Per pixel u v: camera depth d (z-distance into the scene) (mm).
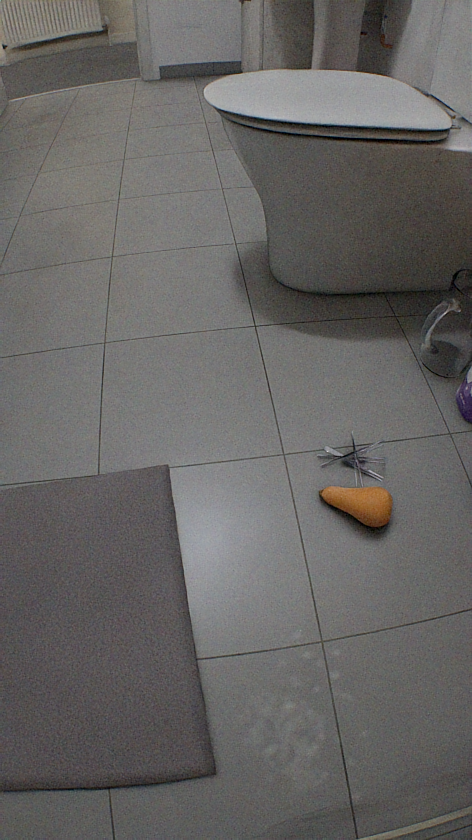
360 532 734
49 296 1073
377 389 898
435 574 689
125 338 982
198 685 597
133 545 713
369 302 1043
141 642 627
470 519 740
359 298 1051
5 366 947
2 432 850
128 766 530
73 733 549
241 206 1289
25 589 669
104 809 502
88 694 583
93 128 1735
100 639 628
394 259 970
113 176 1434
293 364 935
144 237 1203
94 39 2923
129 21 2853
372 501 692
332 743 556
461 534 725
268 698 595
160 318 1015
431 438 833
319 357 945
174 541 718
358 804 505
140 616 649
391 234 902
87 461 813
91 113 1866
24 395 900
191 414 868
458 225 883
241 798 516
